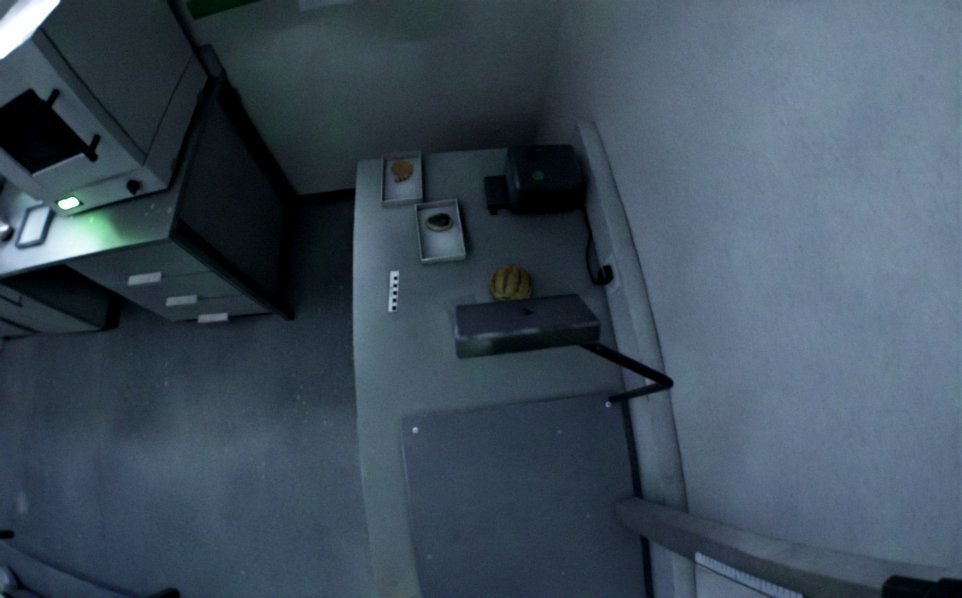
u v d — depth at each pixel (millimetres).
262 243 1476
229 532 1280
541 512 738
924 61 185
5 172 525
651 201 779
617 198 921
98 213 814
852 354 325
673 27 578
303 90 1228
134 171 736
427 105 1416
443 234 974
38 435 1248
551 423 809
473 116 1508
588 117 1058
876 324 292
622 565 697
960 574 103
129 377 1467
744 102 457
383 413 815
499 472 765
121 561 1114
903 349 256
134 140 683
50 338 1465
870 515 267
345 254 1783
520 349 443
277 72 1126
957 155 178
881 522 249
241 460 1407
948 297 204
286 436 1468
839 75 291
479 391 847
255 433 1457
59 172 622
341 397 1550
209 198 1077
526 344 442
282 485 1390
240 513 1320
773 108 405
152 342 1546
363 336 874
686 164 633
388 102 1369
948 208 197
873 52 238
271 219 1576
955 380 192
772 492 442
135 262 956
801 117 363
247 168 1349
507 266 879
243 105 1216
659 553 678
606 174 945
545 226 1005
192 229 923
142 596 1067
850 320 328
